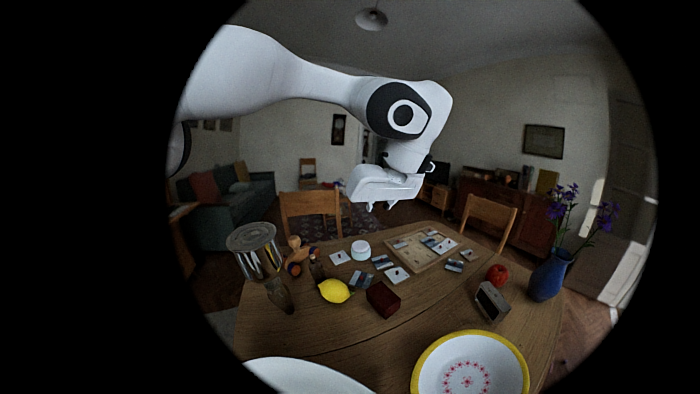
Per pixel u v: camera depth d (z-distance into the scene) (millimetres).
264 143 2022
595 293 451
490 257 497
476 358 140
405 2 943
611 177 513
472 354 150
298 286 265
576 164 1092
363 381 94
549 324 162
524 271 391
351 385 66
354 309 255
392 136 208
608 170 537
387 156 279
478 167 2373
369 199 307
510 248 1660
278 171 2354
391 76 3200
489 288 278
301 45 1479
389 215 2493
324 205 766
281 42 1184
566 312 510
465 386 85
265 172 2056
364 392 59
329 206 780
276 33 924
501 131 1961
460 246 561
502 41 1325
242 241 122
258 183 1798
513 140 1819
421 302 305
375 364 134
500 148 2011
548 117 1324
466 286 359
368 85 176
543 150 1451
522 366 79
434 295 329
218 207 599
